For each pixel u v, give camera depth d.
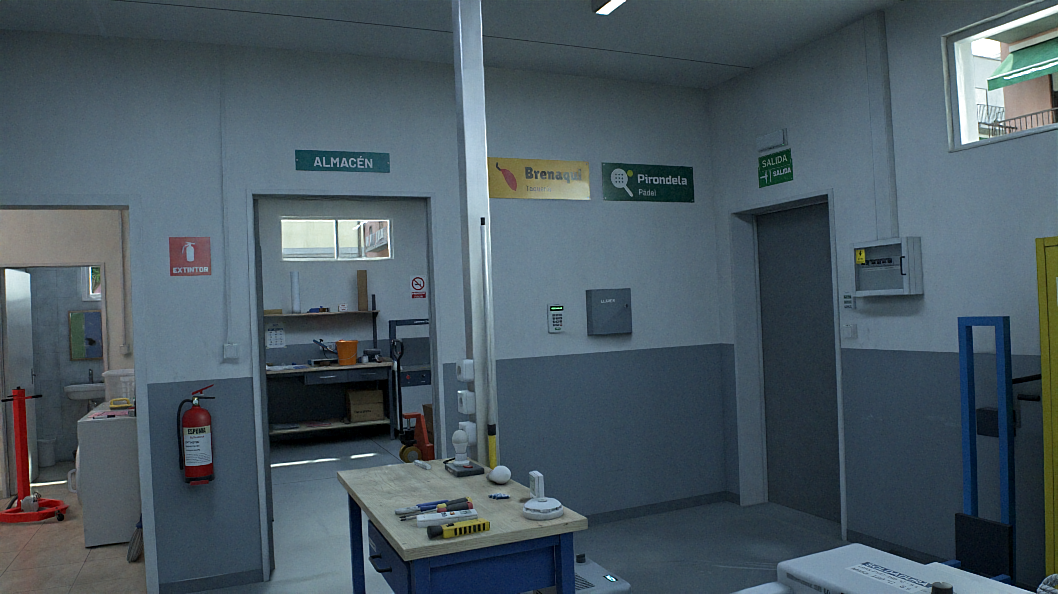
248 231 4.057
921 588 0.995
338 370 8.281
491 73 4.676
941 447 3.699
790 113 4.601
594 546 4.446
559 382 4.811
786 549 4.207
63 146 3.709
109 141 3.798
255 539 4.039
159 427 3.862
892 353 3.965
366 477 2.551
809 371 4.815
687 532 4.628
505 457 4.647
